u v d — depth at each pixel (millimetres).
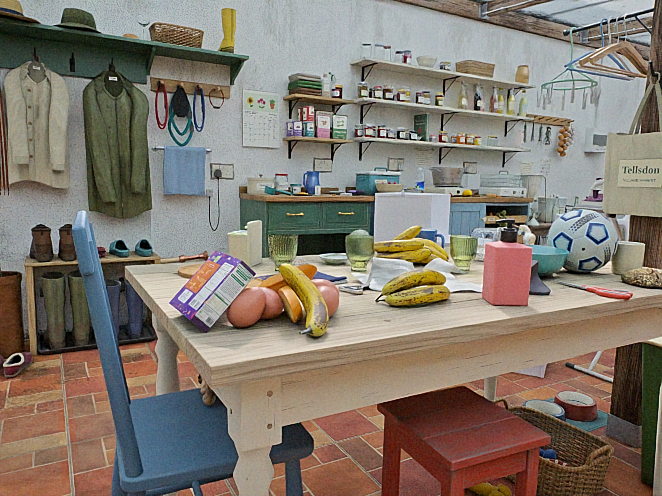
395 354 851
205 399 1246
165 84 3272
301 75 3533
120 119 3049
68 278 2878
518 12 4656
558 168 5309
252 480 811
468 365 1034
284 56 3664
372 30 3993
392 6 4054
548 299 1146
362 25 3943
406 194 2889
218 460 1021
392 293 1054
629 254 1457
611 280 1397
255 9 3515
